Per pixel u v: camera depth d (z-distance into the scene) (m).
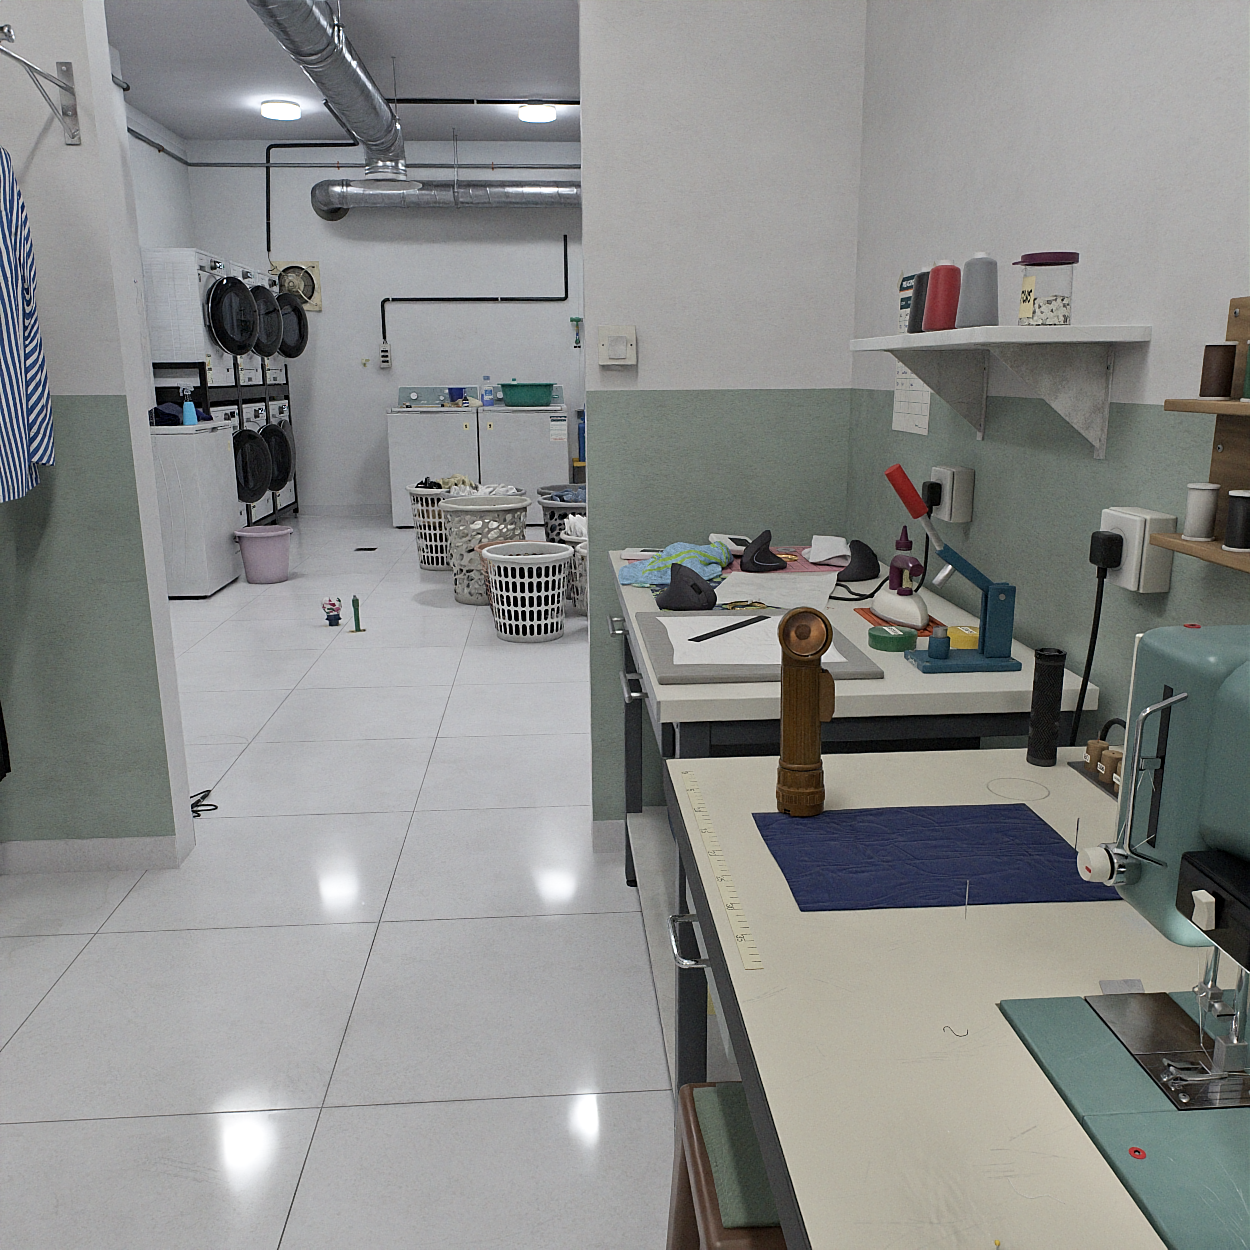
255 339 7.103
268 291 7.635
